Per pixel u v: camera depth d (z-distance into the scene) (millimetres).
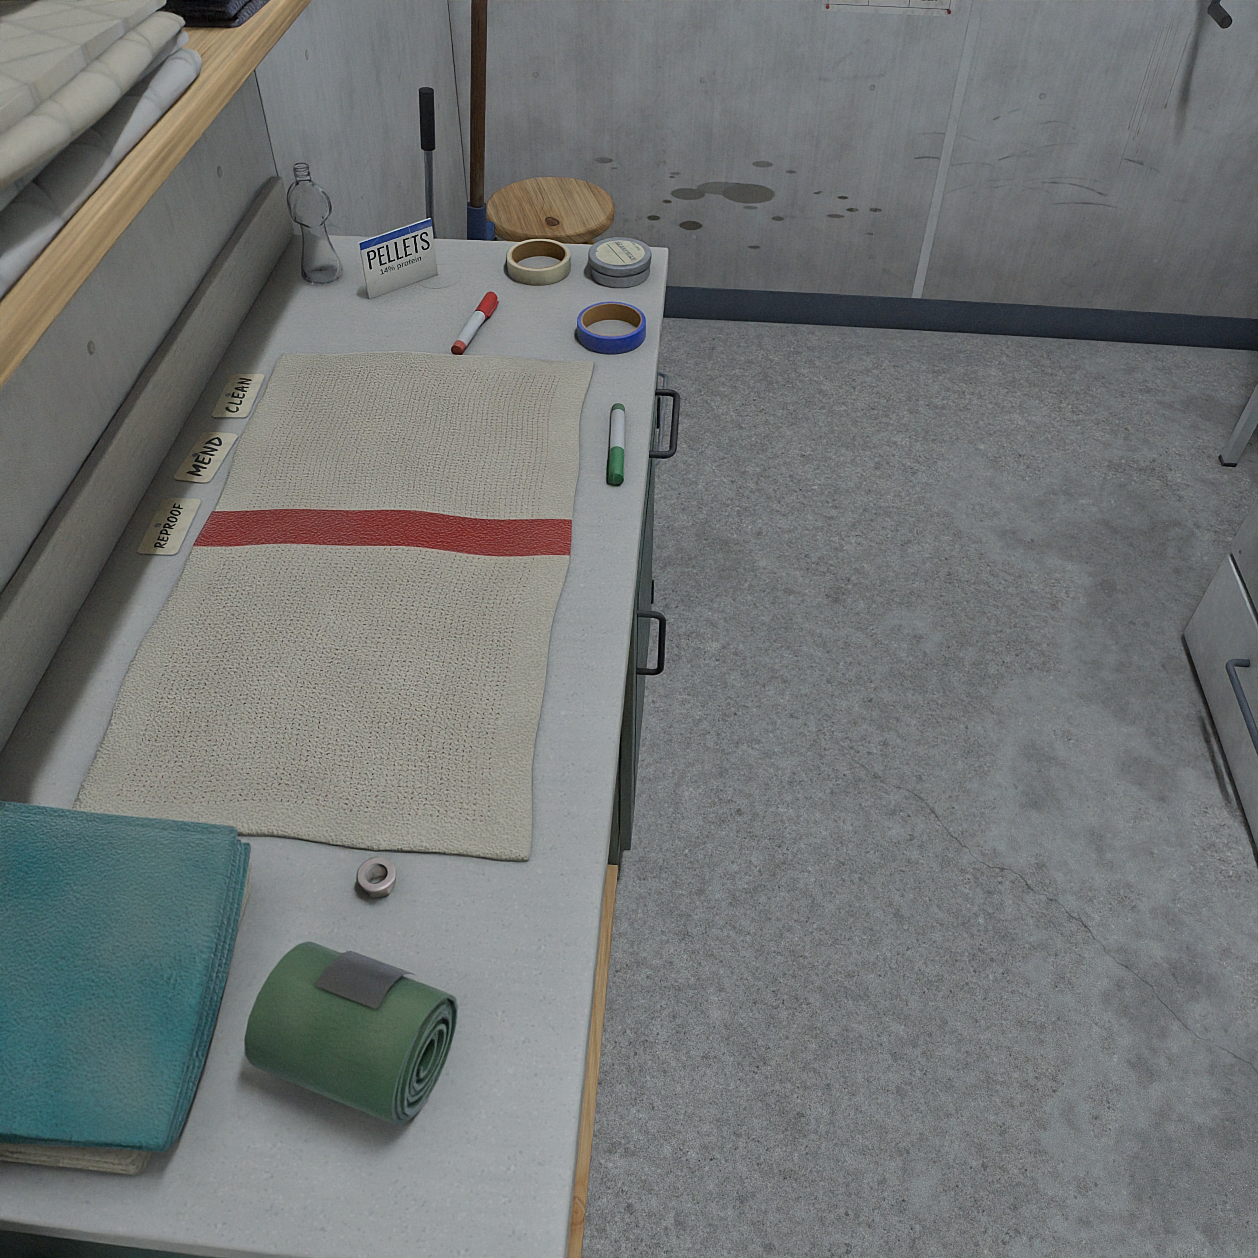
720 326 3100
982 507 2583
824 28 2532
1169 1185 1575
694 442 2745
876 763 2089
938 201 2811
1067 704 2185
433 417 1331
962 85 2595
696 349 3022
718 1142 1624
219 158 1414
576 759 996
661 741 2124
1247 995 1771
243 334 1462
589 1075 1639
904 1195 1572
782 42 2563
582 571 1158
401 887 908
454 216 2784
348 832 937
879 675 2236
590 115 2728
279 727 1015
